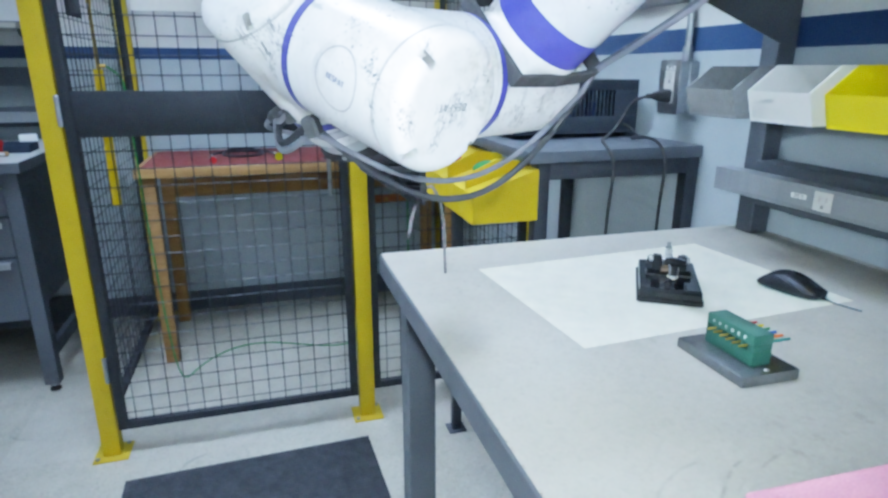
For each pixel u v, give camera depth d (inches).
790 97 30.88
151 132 65.34
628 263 38.18
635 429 20.64
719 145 50.33
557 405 22.10
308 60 16.51
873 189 35.44
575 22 17.40
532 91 19.44
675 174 56.03
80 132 63.43
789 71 33.75
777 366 24.05
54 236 97.65
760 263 38.31
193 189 108.43
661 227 58.69
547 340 27.39
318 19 16.43
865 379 24.02
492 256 39.66
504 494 67.89
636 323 29.18
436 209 125.92
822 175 38.59
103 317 69.28
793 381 23.85
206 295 119.48
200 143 111.52
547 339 27.49
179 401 86.73
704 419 21.24
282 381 92.29
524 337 27.69
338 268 125.87
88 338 69.46
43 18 60.26
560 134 60.35
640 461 18.96
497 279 35.24
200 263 117.57
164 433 79.14
